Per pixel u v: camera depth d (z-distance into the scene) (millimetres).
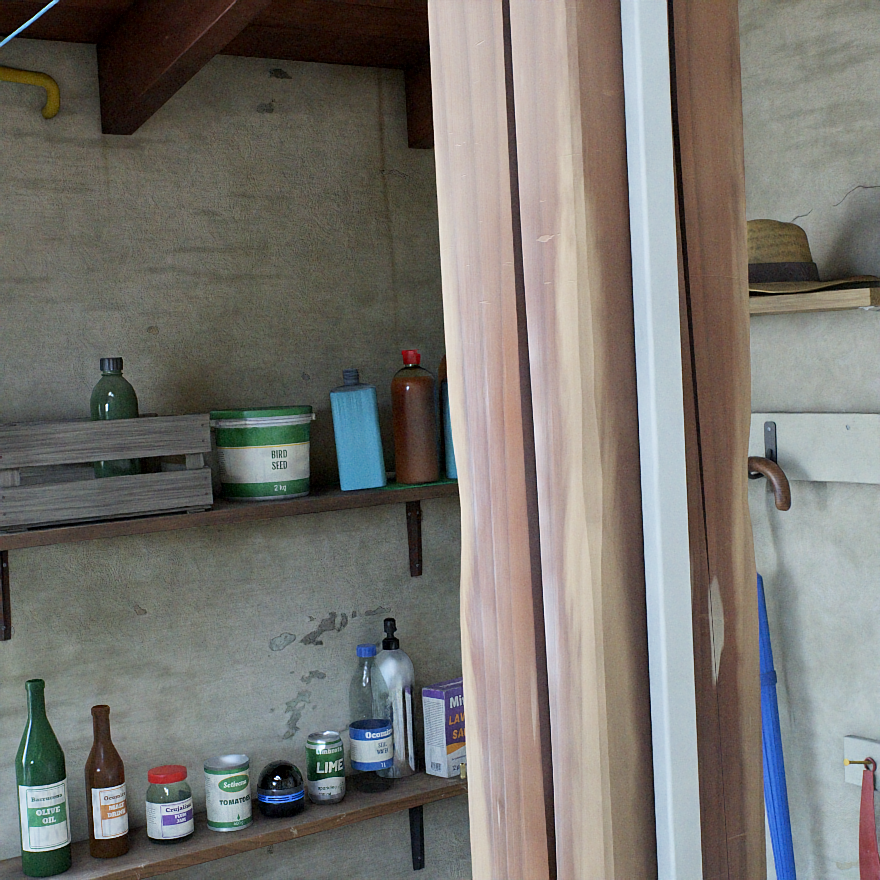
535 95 609
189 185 2545
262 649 2645
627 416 610
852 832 2221
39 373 2398
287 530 2670
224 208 2585
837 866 2250
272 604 2655
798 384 2240
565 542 615
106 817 2347
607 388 603
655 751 618
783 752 2320
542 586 636
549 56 600
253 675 2635
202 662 2577
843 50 2127
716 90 636
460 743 2722
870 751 2160
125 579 2491
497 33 625
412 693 2730
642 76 597
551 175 604
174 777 2405
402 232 2802
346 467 2551
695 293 631
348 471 2551
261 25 2494
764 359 2290
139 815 2514
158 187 2512
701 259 633
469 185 649
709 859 643
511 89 625
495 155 633
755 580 657
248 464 2427
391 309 2791
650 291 602
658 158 603
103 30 2399
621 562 610
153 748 2526
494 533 653
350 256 2736
